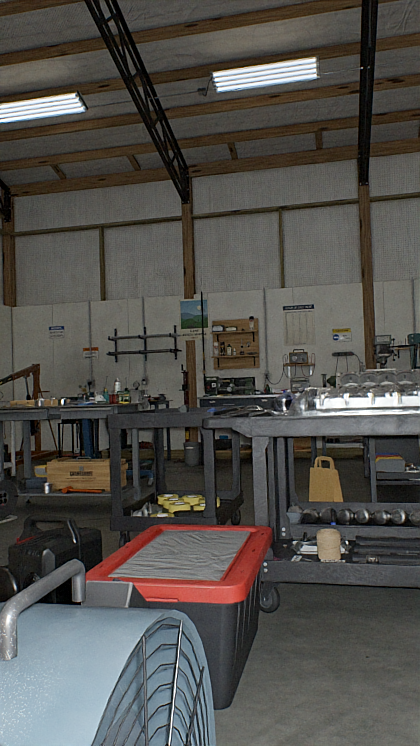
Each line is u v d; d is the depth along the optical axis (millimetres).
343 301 8168
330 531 2711
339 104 7539
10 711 527
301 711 1751
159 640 859
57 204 9237
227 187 8668
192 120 7866
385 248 8184
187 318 8634
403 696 1817
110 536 4015
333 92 7191
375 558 2434
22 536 2643
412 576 2330
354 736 1616
